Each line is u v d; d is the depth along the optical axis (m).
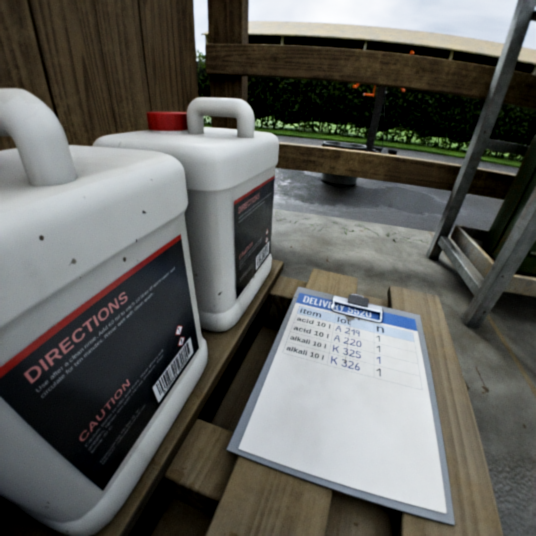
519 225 0.511
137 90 0.629
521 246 0.513
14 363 0.109
